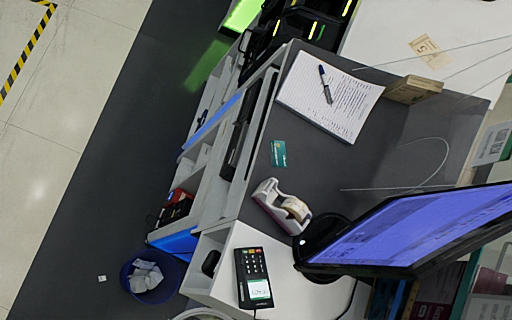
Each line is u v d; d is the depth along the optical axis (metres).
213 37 2.039
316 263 0.719
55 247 1.889
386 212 0.741
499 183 0.627
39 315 1.844
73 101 1.997
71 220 1.905
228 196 1.005
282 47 1.004
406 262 0.548
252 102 1.101
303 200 0.884
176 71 2.011
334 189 0.886
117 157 1.945
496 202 0.581
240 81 1.256
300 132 0.910
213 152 1.319
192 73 2.007
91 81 2.012
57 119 1.984
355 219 0.794
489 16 0.972
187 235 1.354
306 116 0.902
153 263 1.740
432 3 0.984
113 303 1.841
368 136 0.904
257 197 0.865
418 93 0.873
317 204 0.881
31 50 2.051
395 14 0.984
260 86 1.147
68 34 2.062
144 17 2.068
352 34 0.980
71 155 1.953
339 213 0.876
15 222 1.912
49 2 2.099
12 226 1.910
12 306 1.854
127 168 1.935
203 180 1.310
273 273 0.860
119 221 1.898
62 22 2.075
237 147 1.033
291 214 0.819
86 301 1.847
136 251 1.874
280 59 1.023
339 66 0.935
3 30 2.078
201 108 1.898
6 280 1.873
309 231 0.859
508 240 1.604
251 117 1.155
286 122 0.915
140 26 2.060
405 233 0.626
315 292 0.850
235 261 0.860
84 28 2.065
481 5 0.978
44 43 2.056
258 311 0.849
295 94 0.912
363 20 0.985
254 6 1.772
